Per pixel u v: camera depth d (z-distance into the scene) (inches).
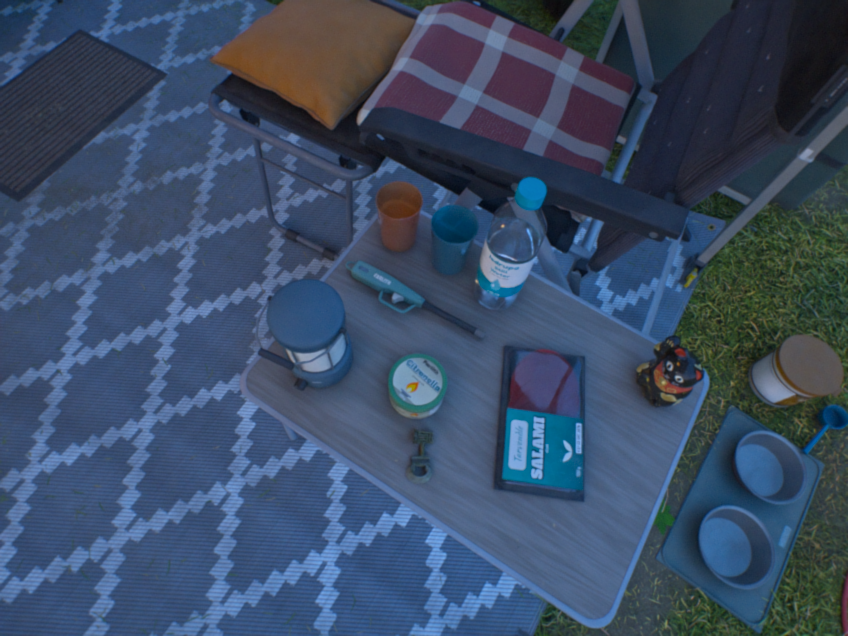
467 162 30.28
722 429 51.24
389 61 43.10
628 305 56.43
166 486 46.21
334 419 29.77
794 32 24.08
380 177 61.70
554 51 43.37
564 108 42.00
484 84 41.53
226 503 45.89
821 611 45.22
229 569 43.79
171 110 64.09
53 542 43.90
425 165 38.19
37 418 48.03
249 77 42.54
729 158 25.81
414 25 43.36
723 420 51.74
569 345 32.51
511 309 33.32
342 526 45.73
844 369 54.99
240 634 41.93
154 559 43.79
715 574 43.93
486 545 27.48
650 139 38.69
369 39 42.16
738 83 29.89
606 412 30.86
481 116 39.99
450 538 45.76
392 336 32.08
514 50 42.93
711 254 55.61
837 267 59.53
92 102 63.76
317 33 41.56
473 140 30.54
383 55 42.66
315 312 25.21
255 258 56.27
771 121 23.60
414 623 42.95
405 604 43.49
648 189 32.09
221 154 61.76
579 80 43.00
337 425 29.63
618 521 28.35
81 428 47.89
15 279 53.61
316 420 29.68
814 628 44.64
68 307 52.69
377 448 29.23
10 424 47.67
